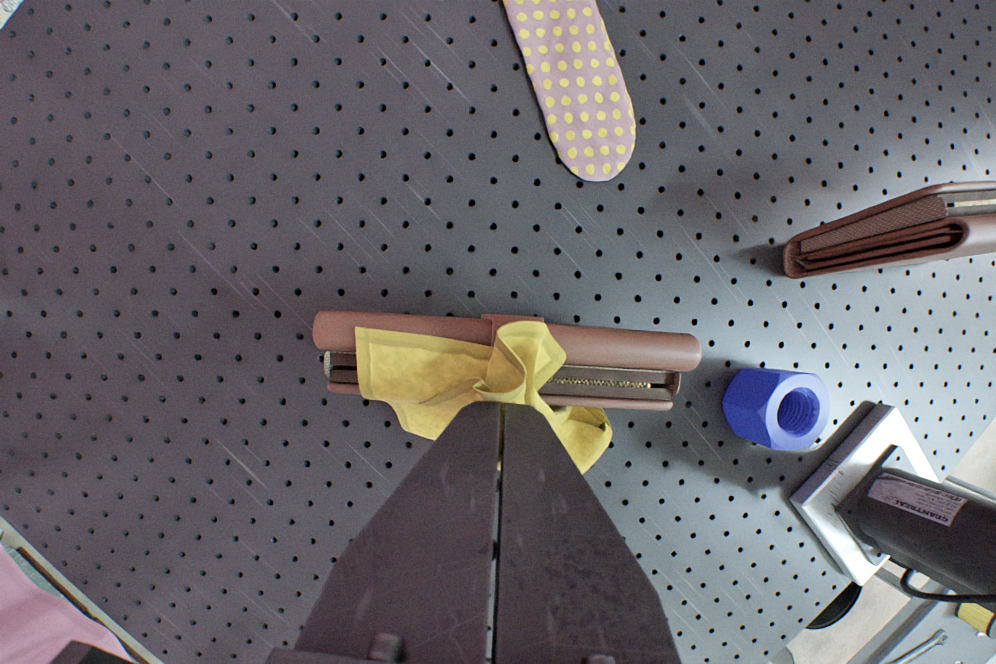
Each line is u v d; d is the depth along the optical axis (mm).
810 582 247
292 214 205
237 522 225
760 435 200
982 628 534
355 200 206
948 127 212
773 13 200
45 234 200
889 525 200
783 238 217
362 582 51
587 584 53
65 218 200
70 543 223
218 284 208
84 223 201
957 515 167
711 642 249
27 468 216
